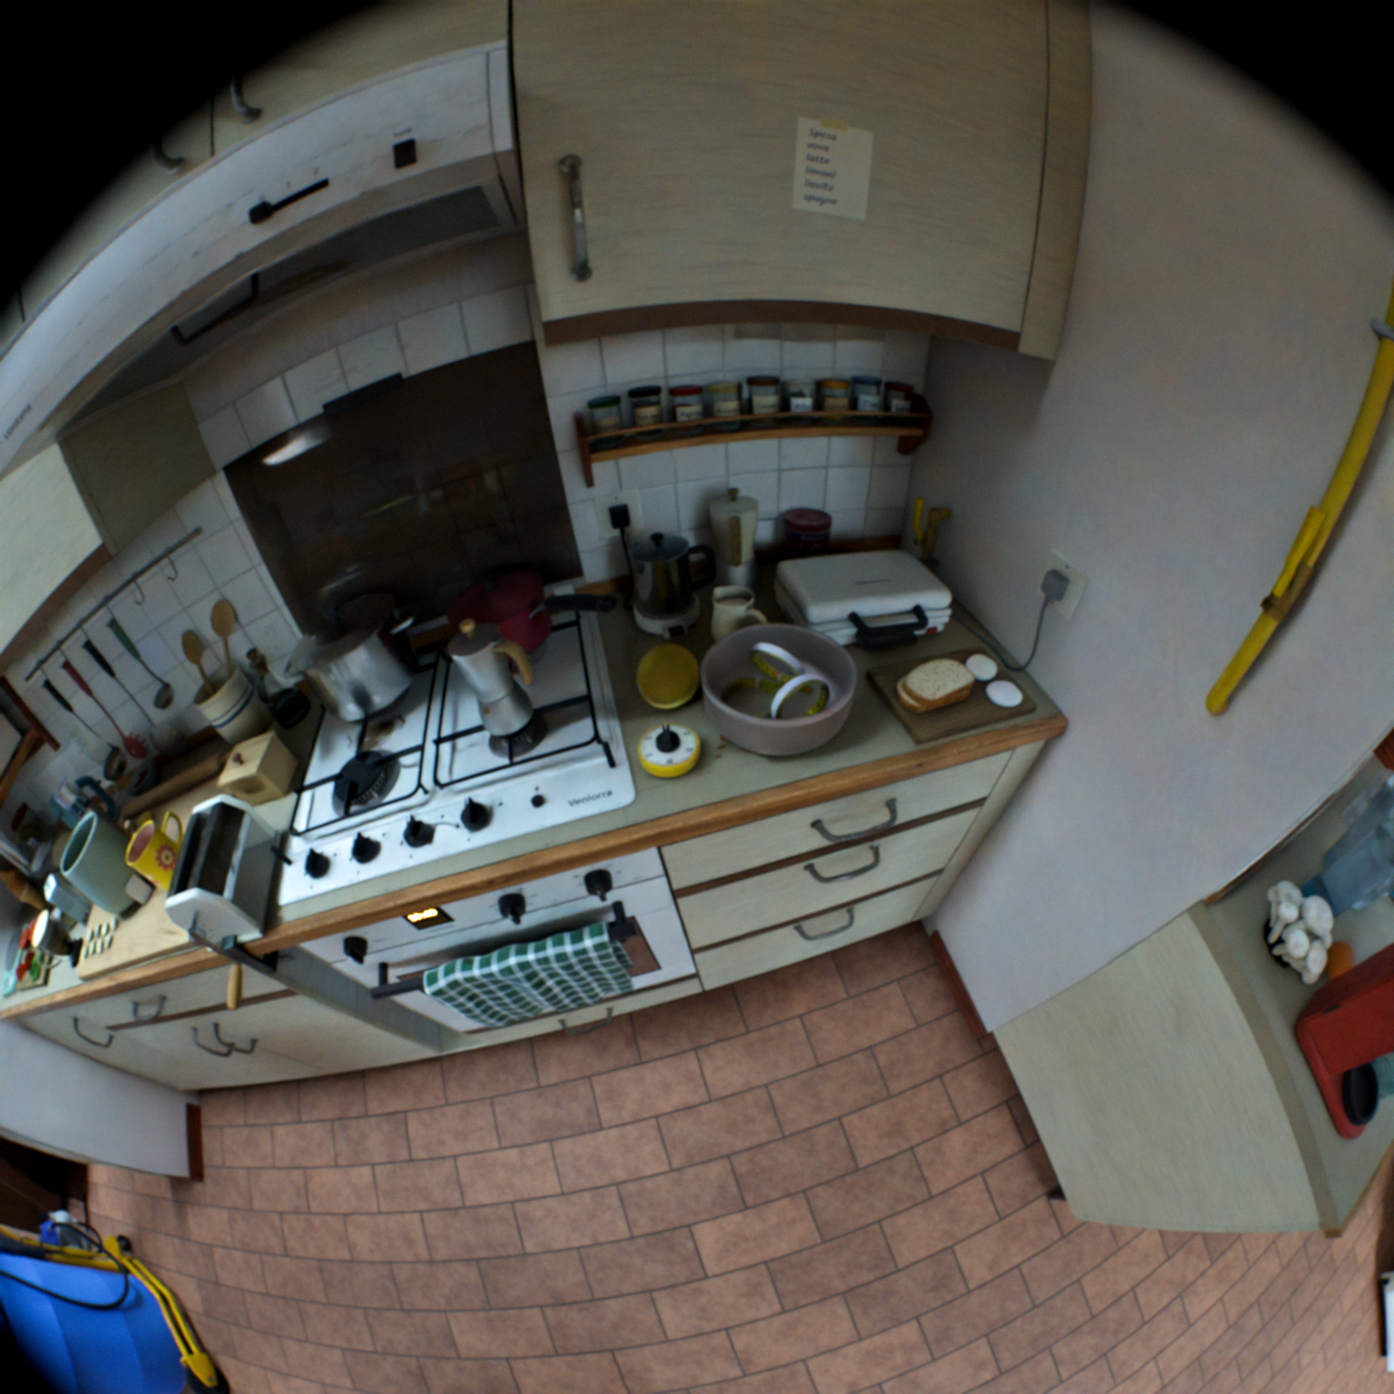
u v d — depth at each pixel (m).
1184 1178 0.576
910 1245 0.991
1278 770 0.405
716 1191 1.094
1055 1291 0.858
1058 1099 0.958
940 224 0.313
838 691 0.746
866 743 0.713
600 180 0.230
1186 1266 0.802
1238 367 0.252
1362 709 0.279
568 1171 1.111
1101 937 0.777
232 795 0.663
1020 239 0.322
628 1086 1.249
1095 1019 0.817
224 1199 0.867
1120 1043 0.751
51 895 0.405
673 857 0.731
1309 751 0.358
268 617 0.687
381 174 0.108
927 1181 1.086
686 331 0.596
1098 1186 0.818
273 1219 0.881
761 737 0.648
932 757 0.699
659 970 1.081
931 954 1.448
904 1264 0.963
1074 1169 0.906
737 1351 0.843
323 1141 1.070
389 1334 0.757
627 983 0.895
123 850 0.494
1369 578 0.227
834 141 0.222
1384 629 0.229
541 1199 1.062
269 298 0.223
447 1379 0.708
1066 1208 0.994
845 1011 1.362
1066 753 0.775
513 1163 1.112
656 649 0.814
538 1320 0.863
